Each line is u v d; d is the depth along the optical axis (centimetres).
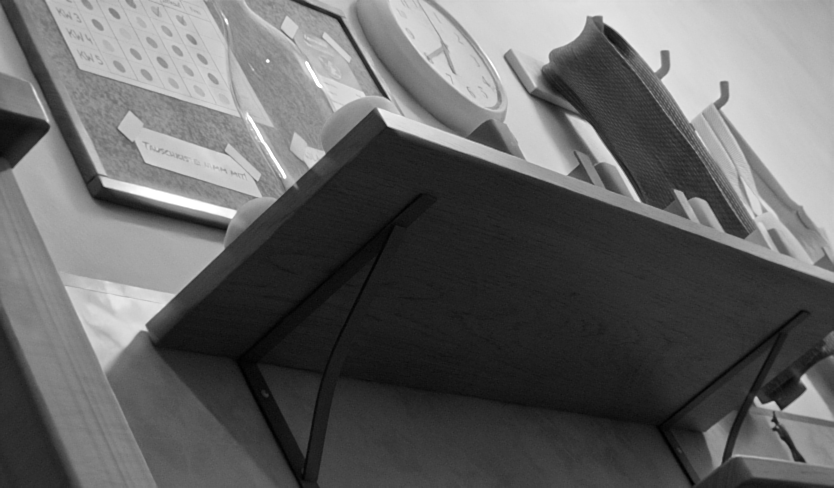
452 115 245.4
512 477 193.2
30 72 173.6
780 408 265.2
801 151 398.1
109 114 177.3
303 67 220.2
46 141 167.7
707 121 320.8
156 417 152.1
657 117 274.2
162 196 173.3
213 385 161.8
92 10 188.8
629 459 219.0
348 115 155.7
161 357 158.6
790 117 412.4
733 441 227.7
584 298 191.3
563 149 276.6
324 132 157.0
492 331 187.3
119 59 186.2
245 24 215.8
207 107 194.0
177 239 173.9
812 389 291.8
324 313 167.9
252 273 156.4
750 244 204.8
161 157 179.4
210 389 161.0
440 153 155.0
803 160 393.9
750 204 313.8
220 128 193.2
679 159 270.9
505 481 191.4
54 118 171.5
